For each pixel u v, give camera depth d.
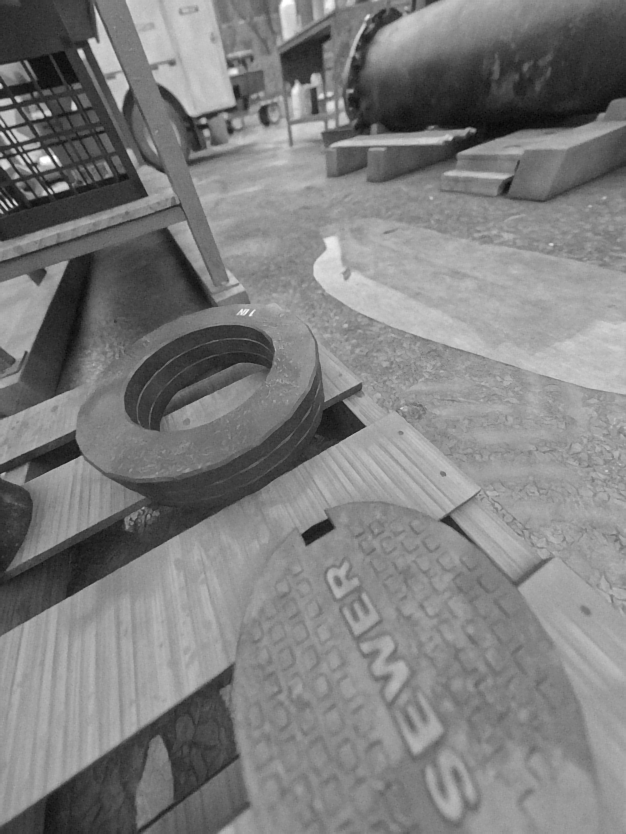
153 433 0.252
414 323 0.603
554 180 0.874
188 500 0.252
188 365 0.401
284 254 1.029
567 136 0.891
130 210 0.533
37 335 0.725
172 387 0.393
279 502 0.263
